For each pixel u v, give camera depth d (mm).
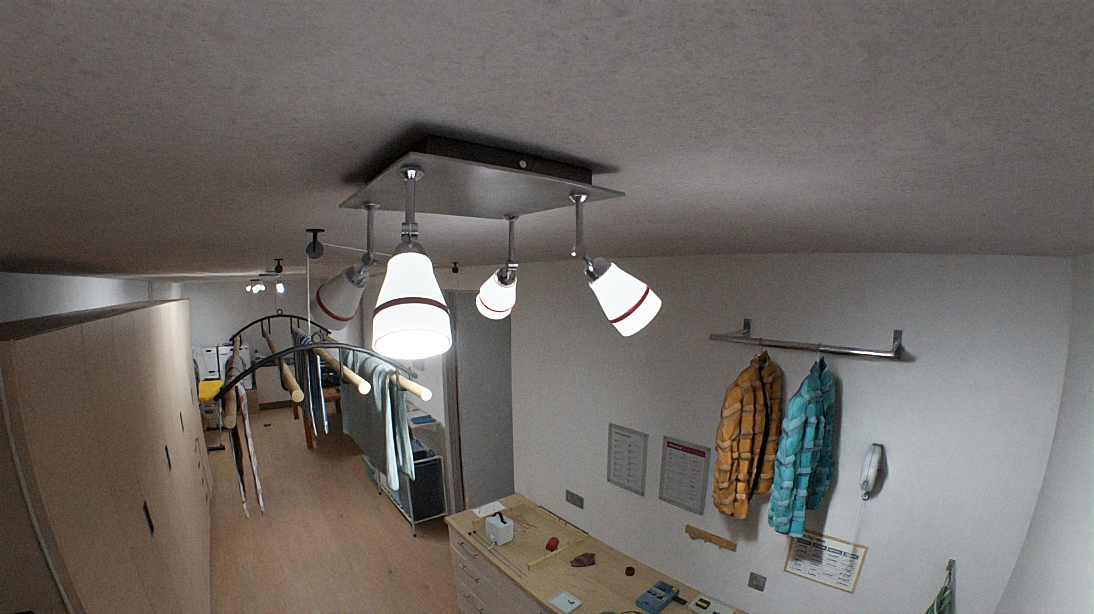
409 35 174
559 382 2512
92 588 669
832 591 1301
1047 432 764
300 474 4644
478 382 3905
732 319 1671
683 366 1863
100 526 857
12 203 257
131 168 274
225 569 2599
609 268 433
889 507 1171
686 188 522
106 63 121
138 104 172
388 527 3740
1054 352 759
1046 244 588
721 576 1704
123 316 1478
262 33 146
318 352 1182
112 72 131
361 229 886
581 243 436
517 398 2849
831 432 1233
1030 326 822
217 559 2693
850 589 1240
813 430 1057
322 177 425
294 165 367
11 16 64
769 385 1313
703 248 1432
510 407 4180
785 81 210
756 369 1249
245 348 6655
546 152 384
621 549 2184
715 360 1739
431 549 3447
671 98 254
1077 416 604
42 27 78
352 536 3497
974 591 876
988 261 923
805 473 1056
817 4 133
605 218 804
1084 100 119
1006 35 105
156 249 910
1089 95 113
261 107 225
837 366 1345
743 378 1203
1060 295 741
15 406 528
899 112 217
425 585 2930
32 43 83
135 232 602
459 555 2462
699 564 1799
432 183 375
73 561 619
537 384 2674
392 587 2852
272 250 1252
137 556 1106
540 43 190
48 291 1345
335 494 4272
